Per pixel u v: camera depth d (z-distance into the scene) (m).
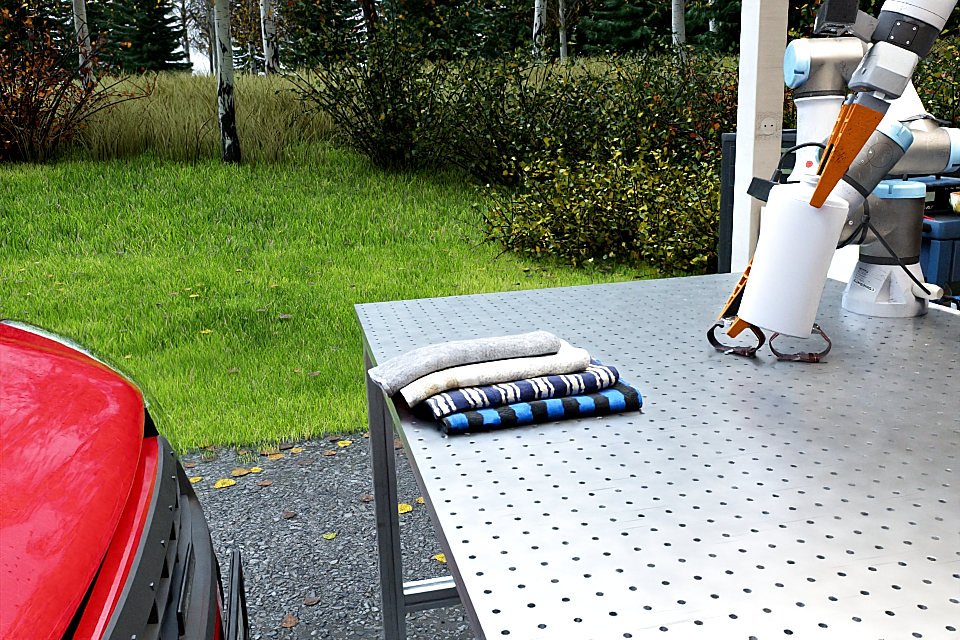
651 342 1.221
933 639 0.530
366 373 1.521
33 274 5.413
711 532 0.672
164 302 4.988
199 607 0.966
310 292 5.261
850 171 1.072
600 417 0.932
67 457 0.894
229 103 8.817
